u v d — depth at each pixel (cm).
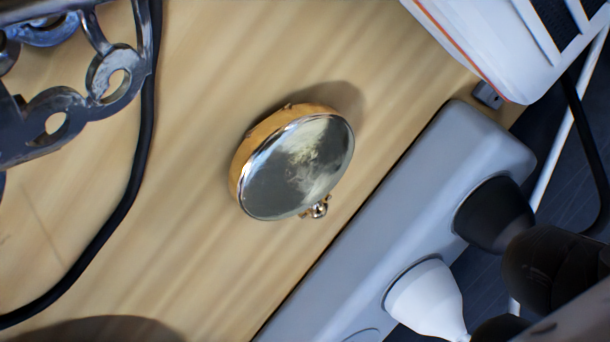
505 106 31.3
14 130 11.5
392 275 28.1
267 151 21.4
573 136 31.3
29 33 14.6
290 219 27.1
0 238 19.0
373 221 28.5
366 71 23.7
